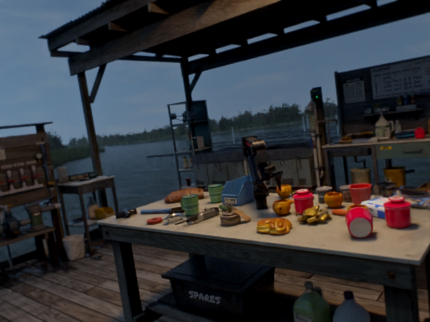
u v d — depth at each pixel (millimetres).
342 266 1318
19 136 4466
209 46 6294
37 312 3109
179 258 3924
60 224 4834
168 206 2439
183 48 5832
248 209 2067
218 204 2295
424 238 1309
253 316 2042
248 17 4946
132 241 2097
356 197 1807
